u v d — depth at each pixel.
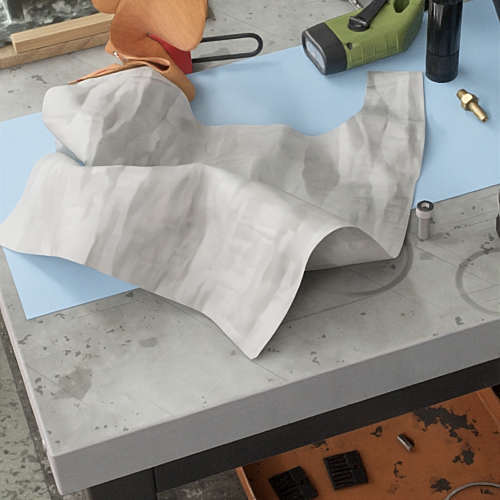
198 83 1.235
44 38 1.260
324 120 1.191
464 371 1.075
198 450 1.003
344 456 1.555
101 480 0.988
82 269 1.077
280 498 1.513
